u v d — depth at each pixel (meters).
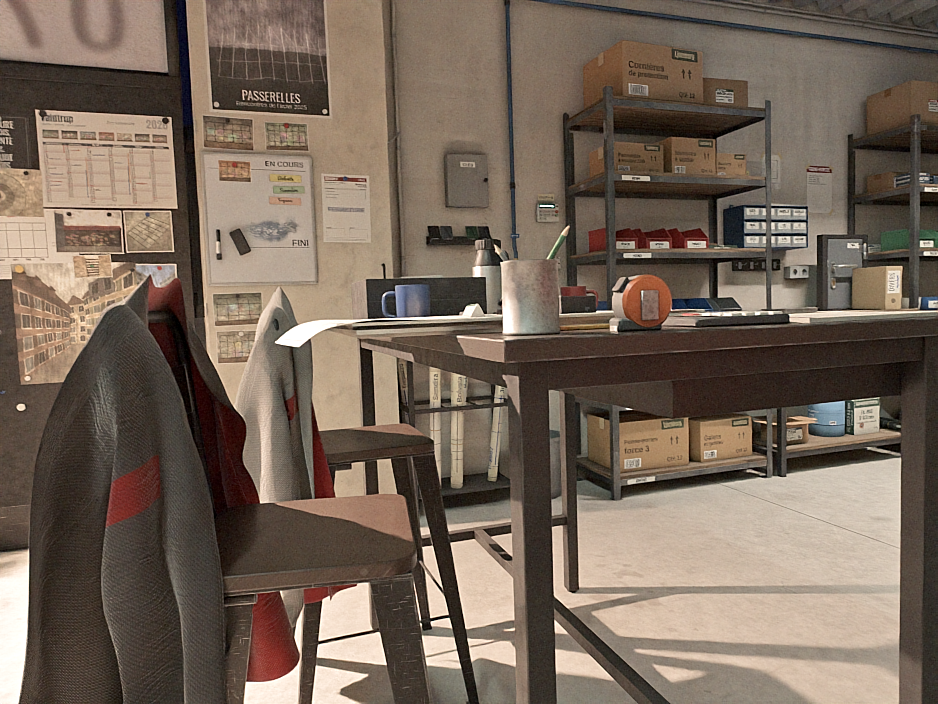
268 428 1.399
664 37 3.645
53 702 0.759
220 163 2.610
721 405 0.898
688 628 1.904
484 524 2.885
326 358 2.795
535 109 3.410
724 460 3.417
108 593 0.733
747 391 0.912
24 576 2.471
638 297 0.809
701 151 3.311
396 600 0.834
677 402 0.874
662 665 1.714
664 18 3.639
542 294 0.793
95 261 2.791
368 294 1.670
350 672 1.732
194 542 0.780
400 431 1.717
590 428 3.503
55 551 0.749
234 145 2.631
